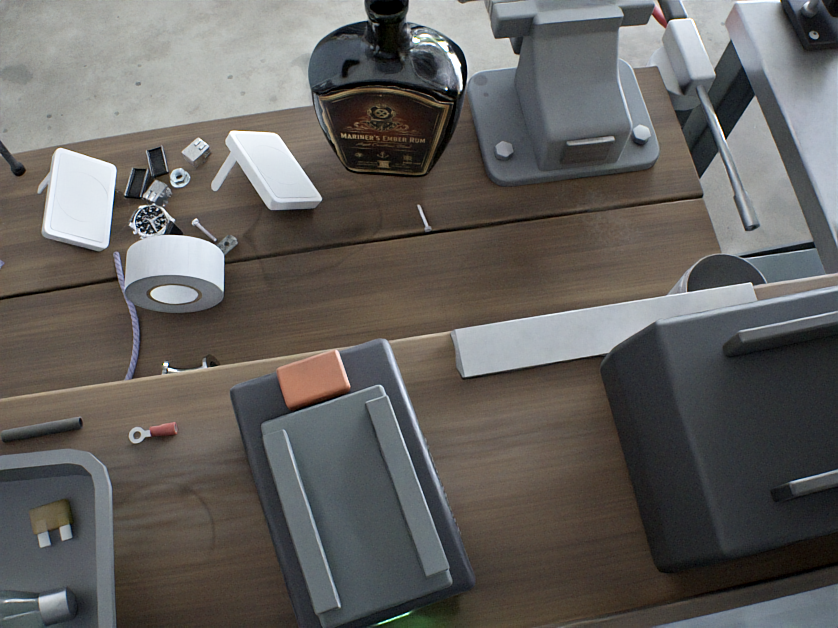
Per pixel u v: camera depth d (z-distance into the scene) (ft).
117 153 2.427
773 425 1.024
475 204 2.368
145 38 5.846
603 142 2.219
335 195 2.376
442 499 1.060
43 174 2.400
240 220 2.344
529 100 2.313
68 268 2.286
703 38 5.894
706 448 1.012
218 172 2.349
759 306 1.085
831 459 1.007
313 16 5.919
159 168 2.389
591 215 2.362
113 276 2.278
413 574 0.996
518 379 1.254
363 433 1.060
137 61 5.767
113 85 5.688
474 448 1.215
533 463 1.207
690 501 1.020
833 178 2.231
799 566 1.151
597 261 2.308
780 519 0.980
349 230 2.334
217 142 2.441
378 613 1.005
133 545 1.157
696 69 2.497
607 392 1.212
